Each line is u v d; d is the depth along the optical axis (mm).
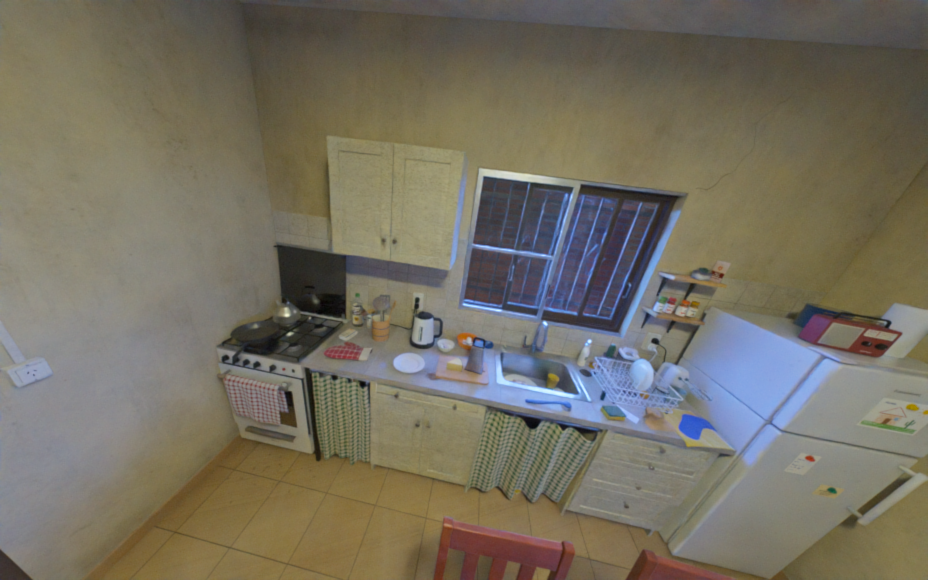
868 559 1141
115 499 1139
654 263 1505
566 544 680
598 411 1311
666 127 1252
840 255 1341
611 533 1542
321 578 1212
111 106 935
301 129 1501
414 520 1477
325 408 1508
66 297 905
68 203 876
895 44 1033
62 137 841
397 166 1220
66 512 993
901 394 931
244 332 1561
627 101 1237
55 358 903
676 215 1396
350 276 1813
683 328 1602
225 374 1459
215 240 1383
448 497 1614
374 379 1350
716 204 1338
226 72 1299
